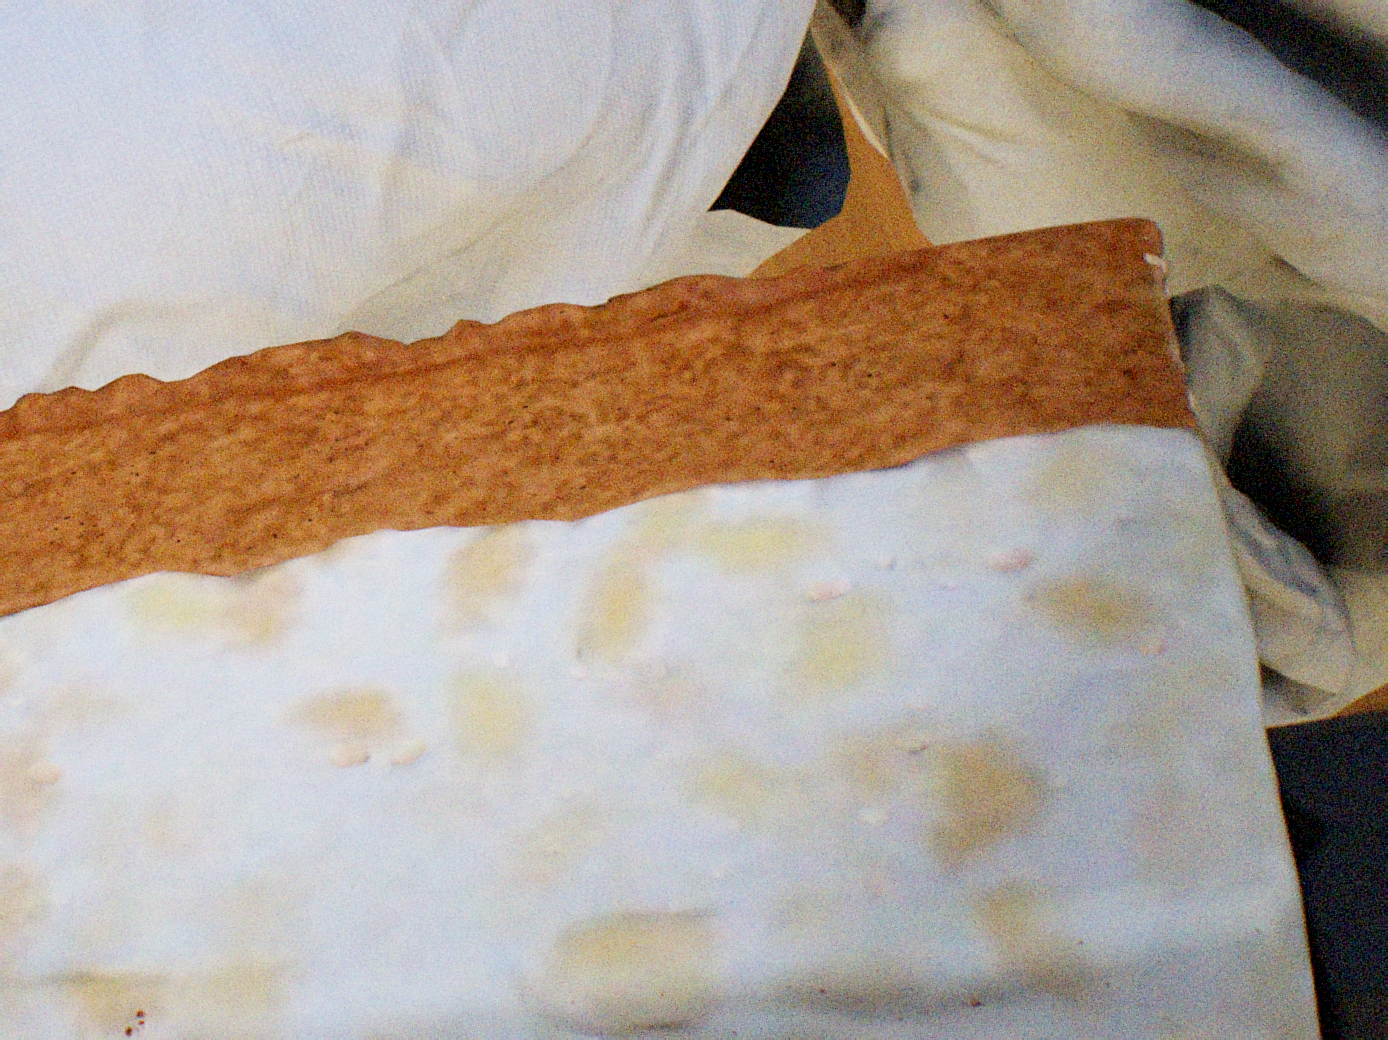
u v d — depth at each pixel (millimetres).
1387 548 649
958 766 115
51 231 352
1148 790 112
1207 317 617
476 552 131
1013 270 134
